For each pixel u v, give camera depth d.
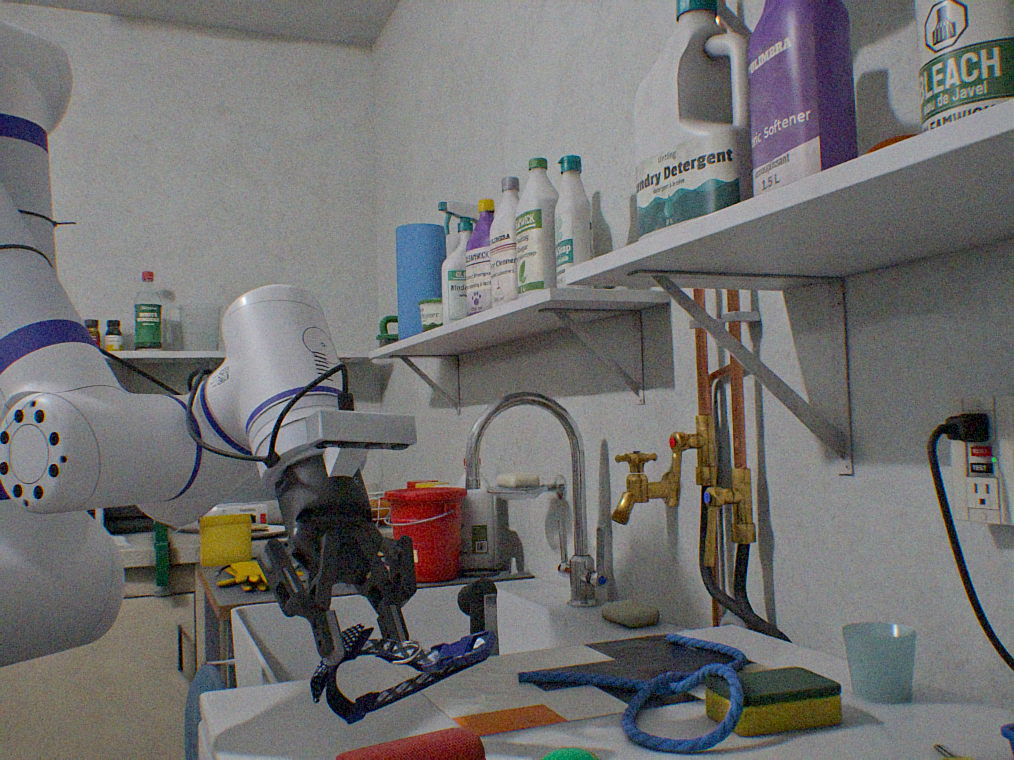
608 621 1.439
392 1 2.808
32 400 0.759
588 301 1.378
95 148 2.792
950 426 0.841
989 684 0.897
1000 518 0.840
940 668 0.952
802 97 0.793
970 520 0.869
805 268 1.002
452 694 0.877
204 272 2.887
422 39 2.598
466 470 1.516
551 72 1.811
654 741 0.712
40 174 1.094
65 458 0.739
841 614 1.085
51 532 1.020
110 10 2.802
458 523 1.882
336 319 3.030
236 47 2.963
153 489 0.825
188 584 2.264
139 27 2.858
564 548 1.642
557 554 1.809
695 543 1.366
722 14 1.047
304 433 0.802
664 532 1.445
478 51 2.185
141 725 2.195
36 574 0.998
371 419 0.767
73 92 2.778
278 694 0.897
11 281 0.821
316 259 3.018
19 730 2.101
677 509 1.410
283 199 2.990
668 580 1.436
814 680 0.773
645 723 0.777
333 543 0.768
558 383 1.797
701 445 1.274
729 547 1.288
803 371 1.143
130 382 2.787
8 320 0.802
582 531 1.575
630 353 1.538
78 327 0.834
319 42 3.063
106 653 2.177
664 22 1.429
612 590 1.603
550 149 1.819
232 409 0.861
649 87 1.010
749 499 1.201
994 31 0.705
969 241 0.871
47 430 0.747
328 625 0.730
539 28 1.862
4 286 0.816
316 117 3.044
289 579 0.732
